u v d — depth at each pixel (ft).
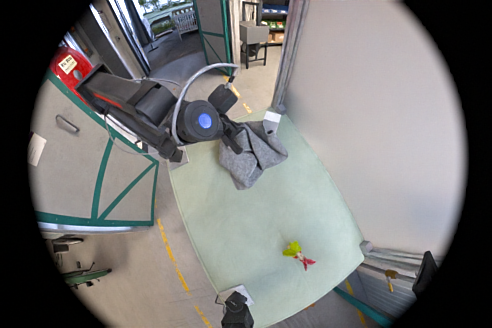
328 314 2.338
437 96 0.261
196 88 6.439
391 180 0.764
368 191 1.049
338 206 1.434
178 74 7.209
